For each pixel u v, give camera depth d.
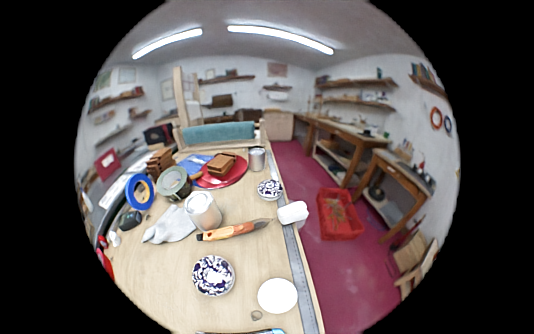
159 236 0.165
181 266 0.141
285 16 0.622
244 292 0.122
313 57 1.650
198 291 0.105
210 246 0.197
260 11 0.554
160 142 0.641
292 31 0.944
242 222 0.260
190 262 0.155
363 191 1.127
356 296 0.327
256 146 0.655
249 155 0.428
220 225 0.248
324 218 0.943
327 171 1.784
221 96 2.618
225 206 0.301
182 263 0.148
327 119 1.834
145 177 0.260
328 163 1.960
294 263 0.172
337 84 1.664
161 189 0.266
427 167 0.426
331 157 2.243
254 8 0.491
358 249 0.716
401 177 0.574
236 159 0.513
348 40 0.719
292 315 0.080
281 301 0.098
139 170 0.397
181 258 0.157
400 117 0.736
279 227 0.249
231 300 0.105
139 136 1.718
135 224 0.174
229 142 0.742
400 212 0.681
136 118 1.521
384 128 1.032
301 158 2.354
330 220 1.052
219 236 0.207
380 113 1.043
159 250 0.153
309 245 0.854
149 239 0.162
